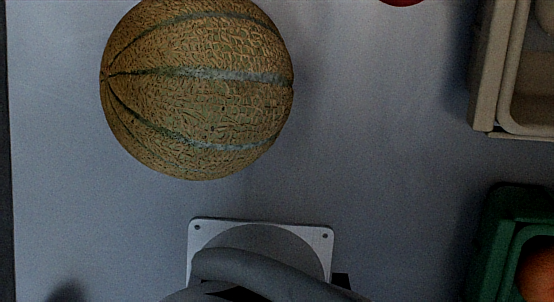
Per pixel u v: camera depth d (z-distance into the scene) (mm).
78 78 564
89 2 542
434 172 595
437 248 621
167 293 636
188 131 438
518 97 544
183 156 453
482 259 540
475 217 610
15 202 603
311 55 558
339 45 555
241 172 594
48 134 581
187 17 439
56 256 622
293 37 553
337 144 585
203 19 437
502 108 470
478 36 525
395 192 601
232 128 442
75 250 620
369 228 613
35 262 624
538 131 476
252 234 585
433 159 590
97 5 543
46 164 590
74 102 571
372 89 568
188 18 439
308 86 567
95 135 581
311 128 580
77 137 582
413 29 551
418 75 564
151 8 449
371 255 623
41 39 552
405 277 631
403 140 584
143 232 614
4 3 543
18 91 567
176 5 443
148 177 595
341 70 562
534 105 524
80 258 623
